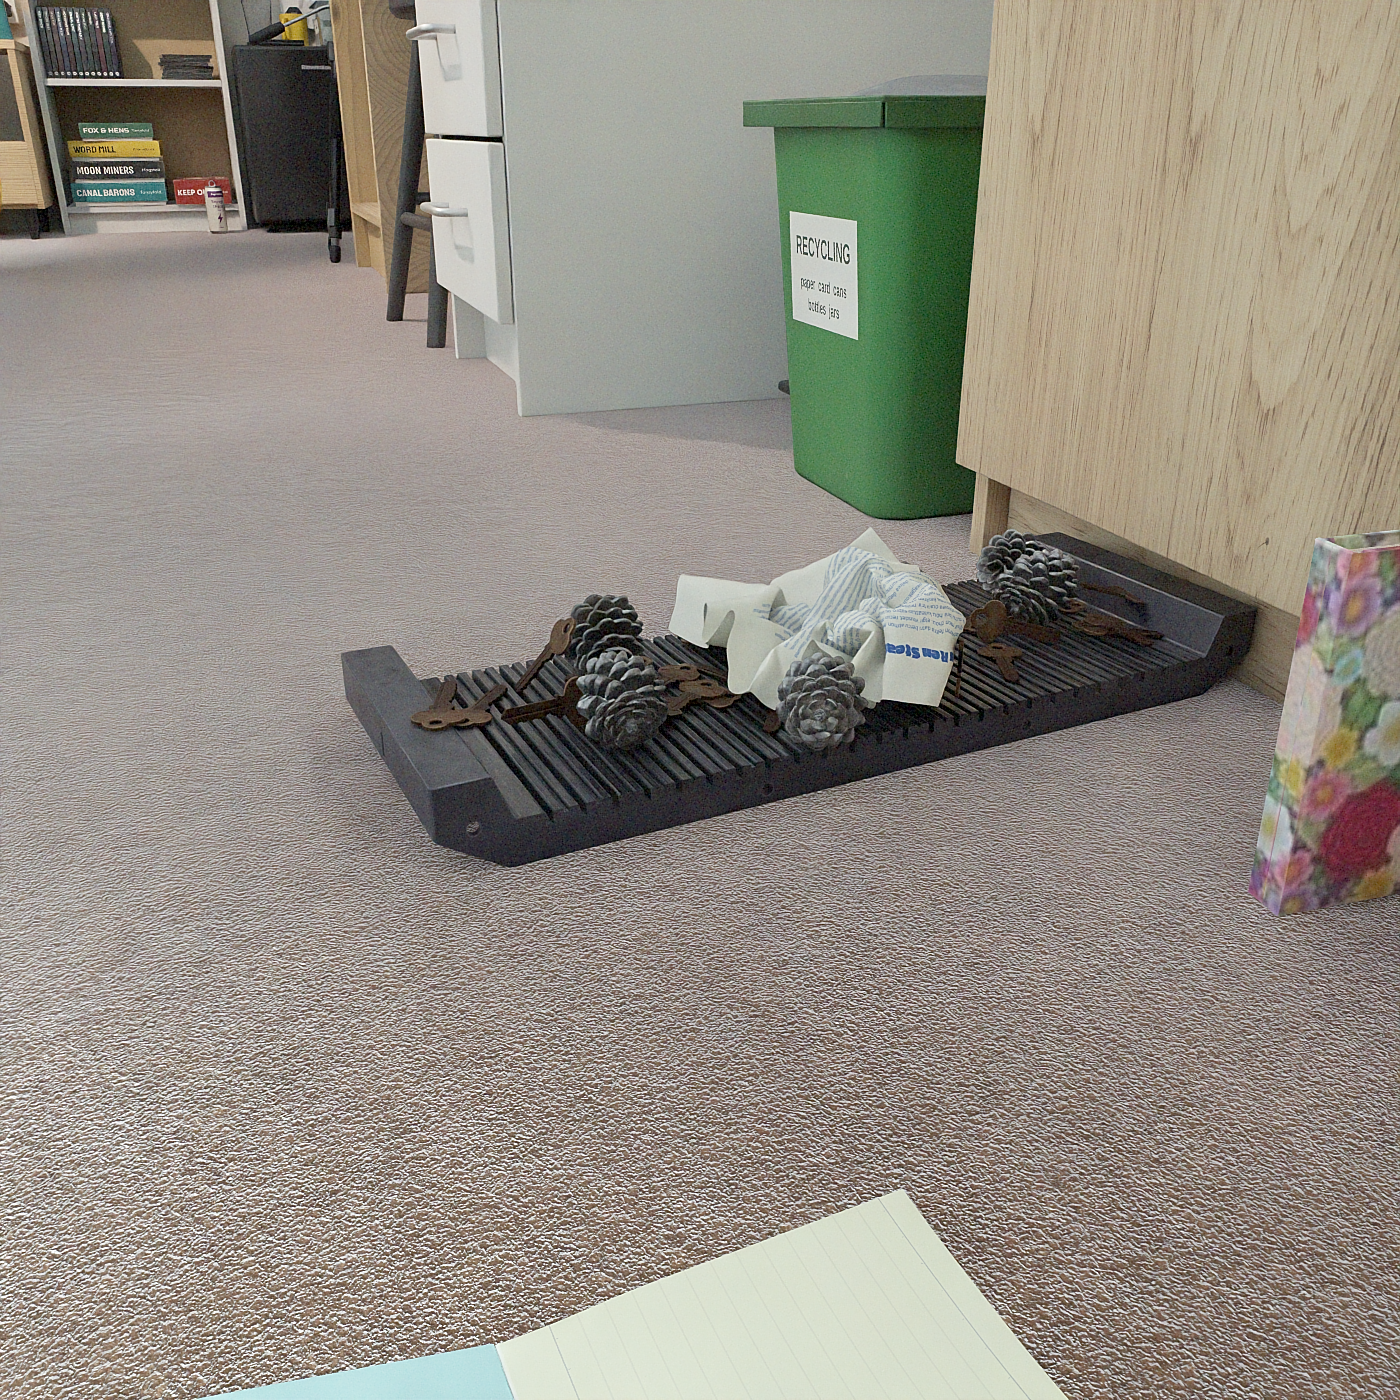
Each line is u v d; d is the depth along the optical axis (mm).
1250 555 683
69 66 3741
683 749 628
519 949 514
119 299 2413
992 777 649
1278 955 510
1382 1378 338
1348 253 598
